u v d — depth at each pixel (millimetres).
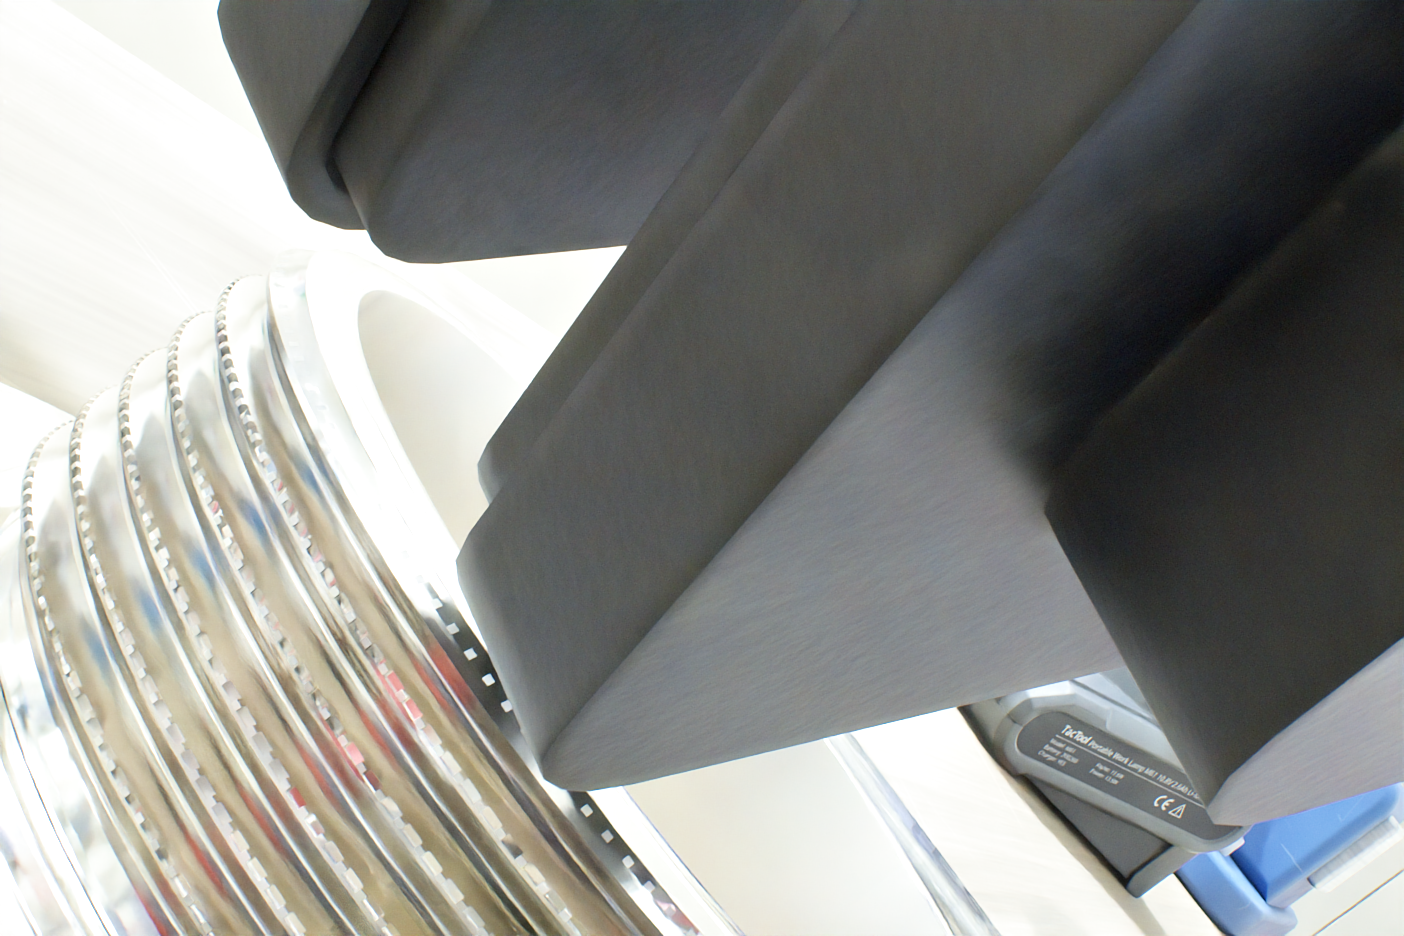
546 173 63
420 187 61
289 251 101
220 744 83
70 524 92
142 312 246
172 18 2335
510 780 80
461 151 61
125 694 85
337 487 85
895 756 466
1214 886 787
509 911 80
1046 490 54
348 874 80
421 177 61
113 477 92
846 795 119
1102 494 52
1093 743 600
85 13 2367
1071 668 66
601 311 54
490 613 56
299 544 83
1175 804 623
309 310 92
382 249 63
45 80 275
